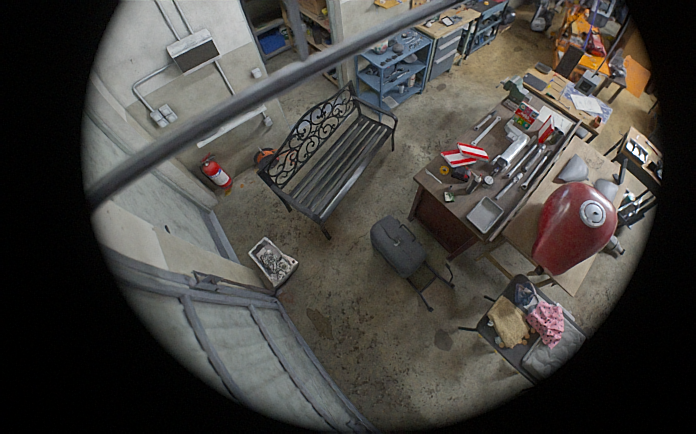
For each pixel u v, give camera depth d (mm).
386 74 3039
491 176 1813
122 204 1189
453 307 2067
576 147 2083
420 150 3003
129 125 1521
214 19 1664
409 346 1904
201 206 2415
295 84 769
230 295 1389
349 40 821
